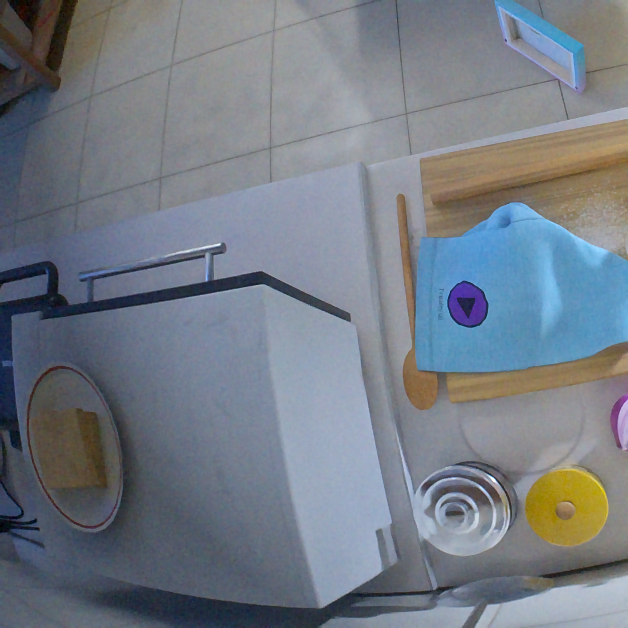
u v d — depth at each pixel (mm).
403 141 1852
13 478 632
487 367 738
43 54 1959
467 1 2051
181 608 472
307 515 456
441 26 2015
